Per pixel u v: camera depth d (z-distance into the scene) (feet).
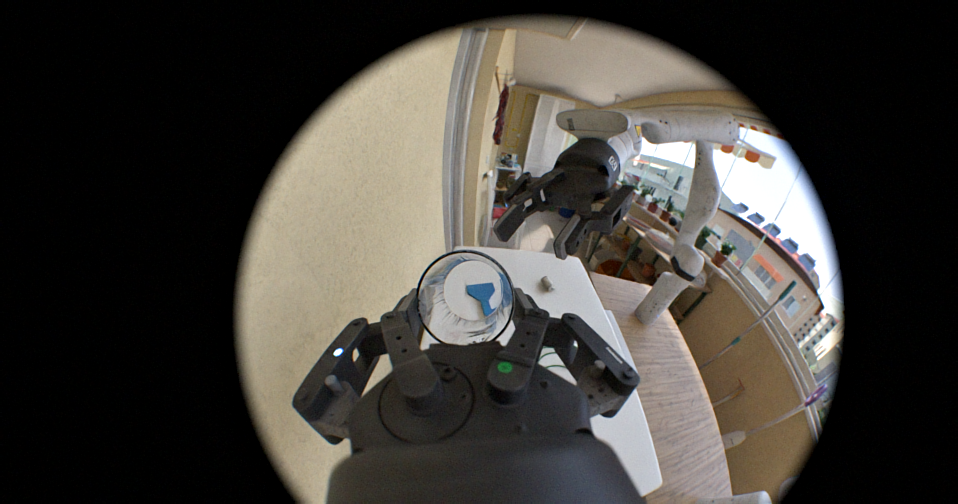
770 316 2.099
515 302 0.421
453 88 1.737
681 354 1.951
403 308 0.292
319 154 0.198
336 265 0.483
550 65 3.312
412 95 0.470
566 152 0.524
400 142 0.638
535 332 0.257
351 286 0.604
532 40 1.714
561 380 0.216
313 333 0.377
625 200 0.464
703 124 0.515
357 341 0.201
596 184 0.513
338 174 0.334
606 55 1.943
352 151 0.343
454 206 4.107
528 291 1.662
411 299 0.325
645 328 2.106
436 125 0.953
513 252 2.053
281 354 0.221
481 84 1.917
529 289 1.683
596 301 1.779
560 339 0.357
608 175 0.533
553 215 11.635
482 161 3.849
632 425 1.031
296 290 0.287
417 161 0.931
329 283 0.455
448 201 3.816
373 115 0.326
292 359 0.266
